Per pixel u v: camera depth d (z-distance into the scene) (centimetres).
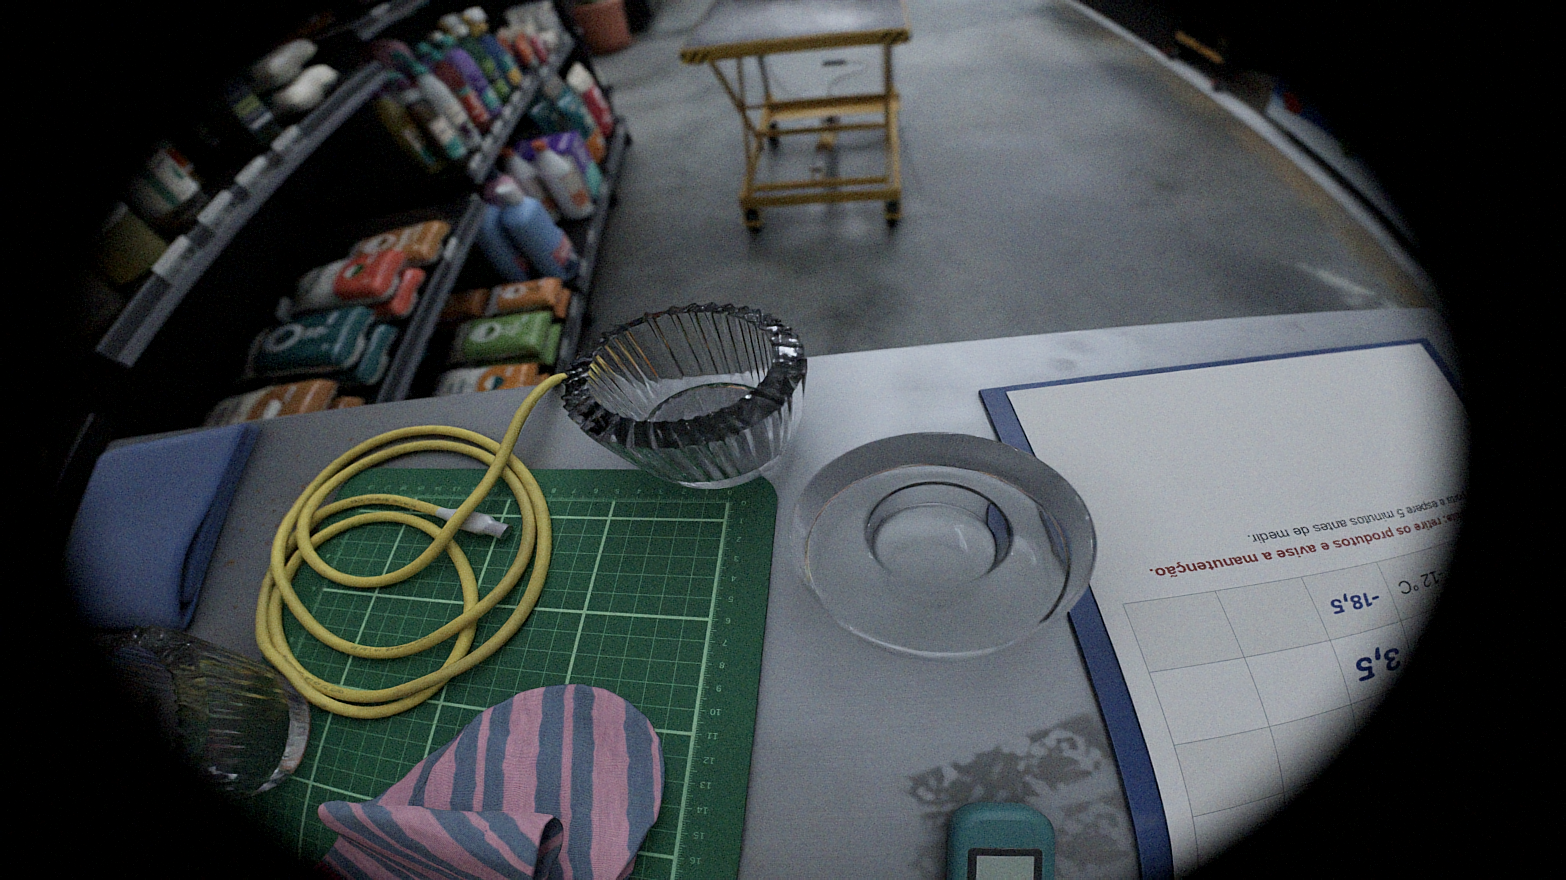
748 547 24.0
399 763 20.8
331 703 21.9
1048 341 28.0
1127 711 18.1
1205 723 17.3
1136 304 132.0
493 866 15.3
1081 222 151.5
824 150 164.1
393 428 31.8
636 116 232.4
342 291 85.9
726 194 184.5
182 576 27.1
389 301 90.3
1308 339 25.6
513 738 20.0
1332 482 21.1
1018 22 243.4
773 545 24.2
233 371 94.9
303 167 115.8
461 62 113.9
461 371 119.9
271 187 65.3
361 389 85.4
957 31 243.1
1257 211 144.8
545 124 166.2
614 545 25.0
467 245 108.9
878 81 219.2
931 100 203.5
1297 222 140.3
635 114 233.8
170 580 26.3
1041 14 248.1
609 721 20.5
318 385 73.4
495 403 31.6
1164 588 20.2
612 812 18.0
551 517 26.3
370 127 137.0
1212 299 129.4
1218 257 136.8
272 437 33.2
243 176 61.3
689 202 185.1
